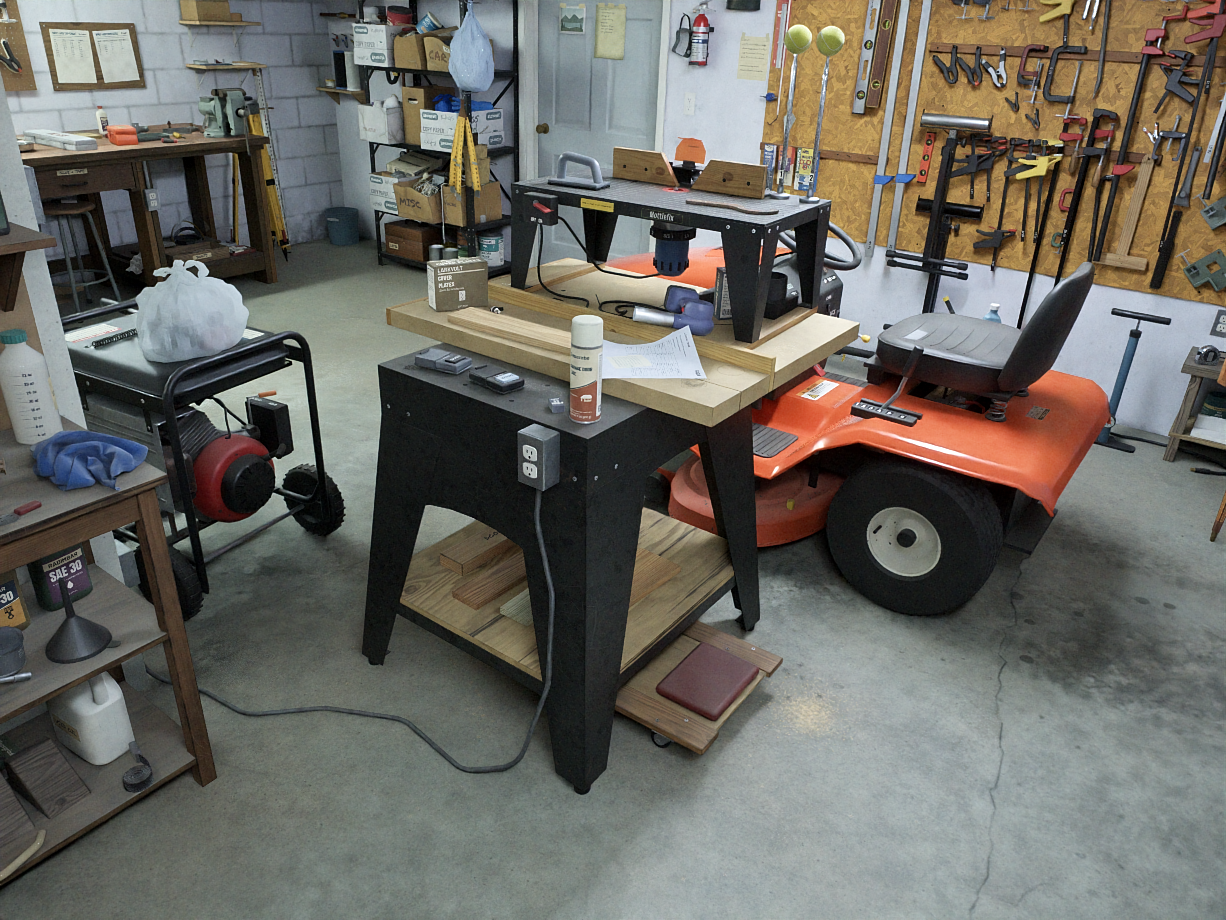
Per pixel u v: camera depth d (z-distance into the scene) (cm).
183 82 575.4
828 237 472.8
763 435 302.4
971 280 436.6
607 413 190.9
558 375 207.1
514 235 244.4
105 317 506.5
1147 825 207.4
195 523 249.0
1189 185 368.7
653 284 265.9
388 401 214.5
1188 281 382.2
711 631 251.3
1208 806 213.1
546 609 200.0
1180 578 301.9
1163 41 359.9
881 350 279.3
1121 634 272.8
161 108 569.2
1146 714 241.1
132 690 223.1
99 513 169.2
